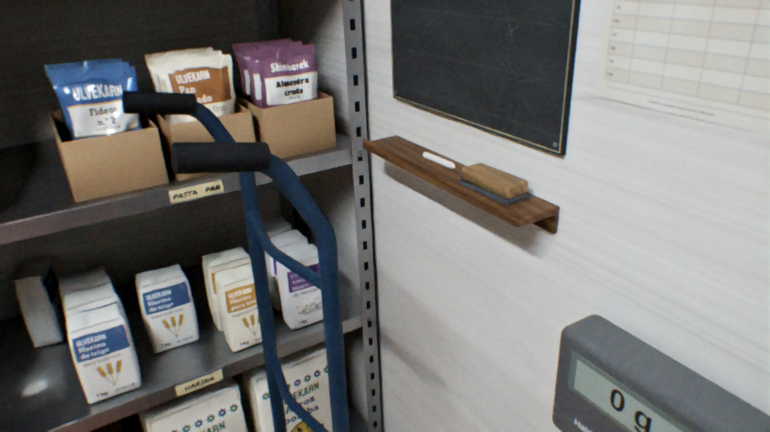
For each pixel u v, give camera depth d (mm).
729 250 585
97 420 1065
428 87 945
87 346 1035
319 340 1273
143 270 1477
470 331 1033
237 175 1044
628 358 640
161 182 998
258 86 1110
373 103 1130
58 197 965
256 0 1394
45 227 909
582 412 699
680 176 611
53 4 1191
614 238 706
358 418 1583
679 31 572
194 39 1353
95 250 1399
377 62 1080
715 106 560
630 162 659
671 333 669
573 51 683
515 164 824
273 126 1069
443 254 1047
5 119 1216
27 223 894
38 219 900
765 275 561
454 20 848
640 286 690
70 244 1365
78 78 922
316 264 1234
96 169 937
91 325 1029
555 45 700
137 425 1591
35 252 1332
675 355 672
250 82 1113
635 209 669
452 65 878
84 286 1173
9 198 969
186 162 583
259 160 623
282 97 1079
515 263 879
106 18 1248
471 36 825
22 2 1164
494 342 978
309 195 679
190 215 1492
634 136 647
